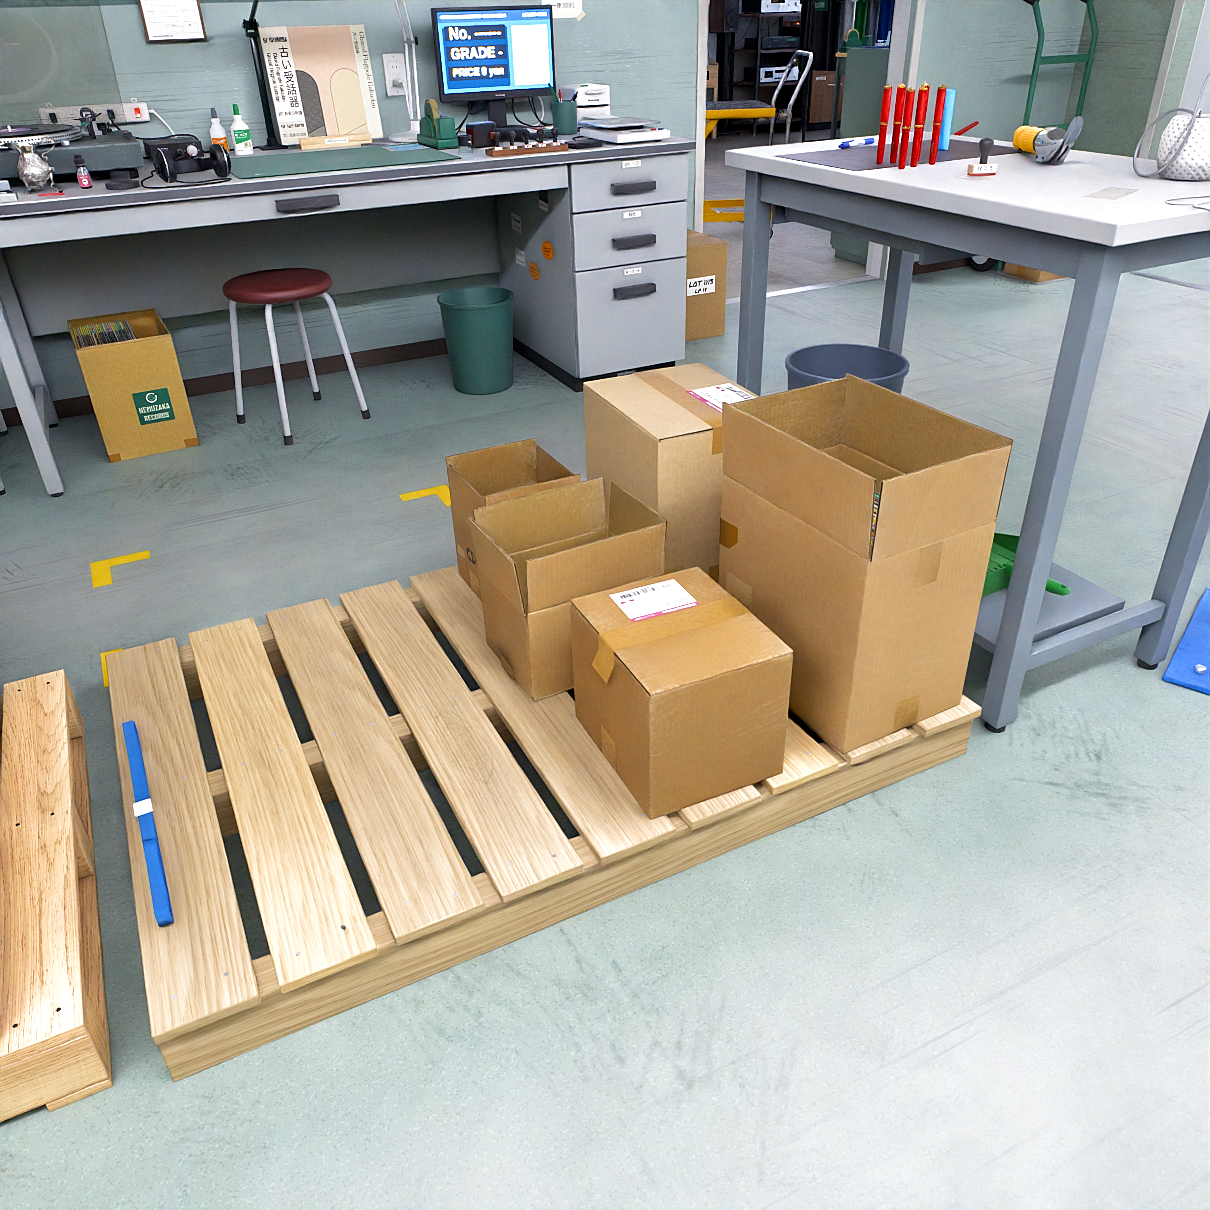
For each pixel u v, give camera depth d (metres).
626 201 2.970
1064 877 1.425
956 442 1.452
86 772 1.657
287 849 1.365
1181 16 3.914
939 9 3.935
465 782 1.474
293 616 1.890
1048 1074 1.167
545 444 2.875
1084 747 1.668
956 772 1.622
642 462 1.792
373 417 3.099
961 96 4.173
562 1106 1.148
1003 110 4.306
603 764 1.501
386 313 3.484
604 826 1.388
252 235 3.118
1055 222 1.300
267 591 2.185
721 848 1.469
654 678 1.308
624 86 3.501
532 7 3.119
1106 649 1.914
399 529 2.429
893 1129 1.115
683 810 1.412
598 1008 1.258
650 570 1.627
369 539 2.387
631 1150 1.102
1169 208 1.298
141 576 2.257
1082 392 1.384
